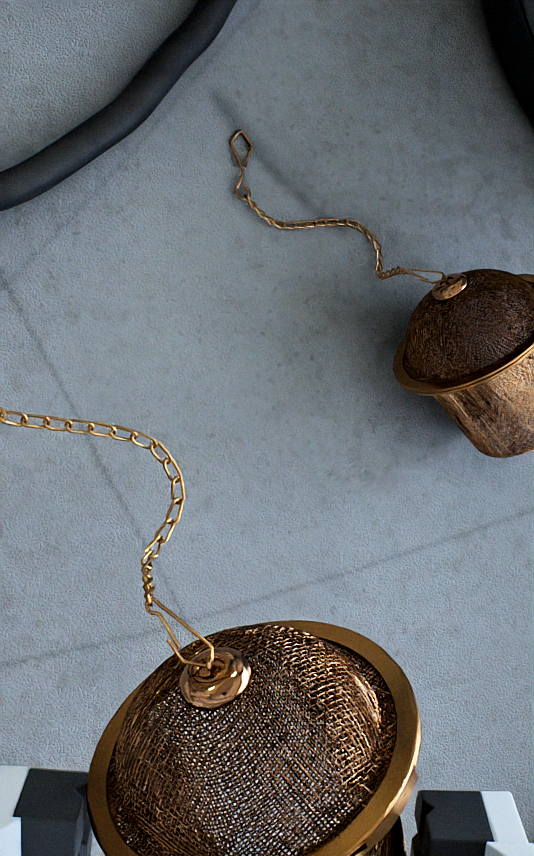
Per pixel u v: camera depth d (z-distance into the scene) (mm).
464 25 401
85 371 338
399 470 372
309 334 366
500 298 341
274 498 355
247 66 368
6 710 319
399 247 381
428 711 366
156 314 348
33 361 333
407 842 358
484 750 371
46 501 330
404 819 359
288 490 357
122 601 335
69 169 334
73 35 348
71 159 334
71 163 334
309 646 186
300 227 367
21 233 336
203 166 359
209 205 358
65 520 331
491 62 403
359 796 175
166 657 337
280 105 371
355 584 362
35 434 331
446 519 376
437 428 378
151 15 358
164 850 176
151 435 343
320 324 367
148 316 347
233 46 367
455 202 391
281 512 355
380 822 170
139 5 357
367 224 378
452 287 345
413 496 372
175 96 358
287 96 372
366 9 387
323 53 379
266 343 360
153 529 340
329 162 375
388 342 375
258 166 366
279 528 355
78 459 335
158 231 351
